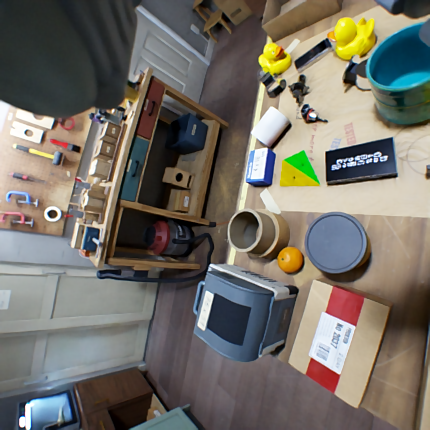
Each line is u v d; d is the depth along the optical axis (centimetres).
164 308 219.4
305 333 33.7
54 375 169.6
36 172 149.6
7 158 136.7
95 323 189.7
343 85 40.2
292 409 111.3
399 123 33.1
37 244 155.0
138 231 213.1
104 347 200.0
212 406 150.8
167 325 210.4
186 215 178.0
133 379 198.4
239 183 178.6
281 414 114.8
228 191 185.9
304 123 48.2
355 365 27.7
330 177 39.7
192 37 235.8
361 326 28.3
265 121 49.0
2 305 142.7
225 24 227.1
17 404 147.4
